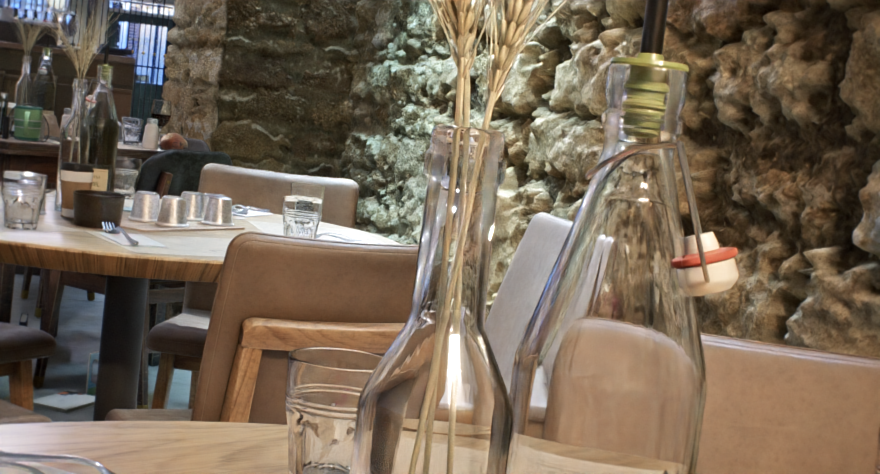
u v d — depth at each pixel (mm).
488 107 497
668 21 2926
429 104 4633
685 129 2899
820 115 2444
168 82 5850
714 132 2815
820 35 2418
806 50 2465
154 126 4661
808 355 1353
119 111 6809
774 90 2499
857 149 2313
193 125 5390
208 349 1912
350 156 5279
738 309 2587
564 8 3525
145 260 2220
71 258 2210
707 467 1339
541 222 3064
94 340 5270
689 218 2846
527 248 3068
